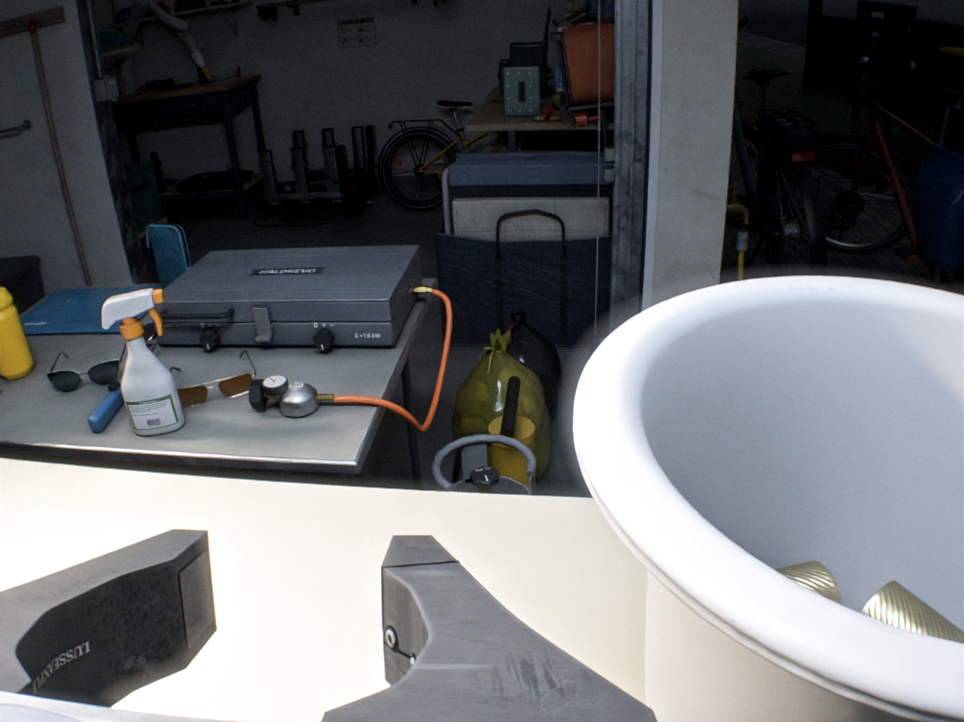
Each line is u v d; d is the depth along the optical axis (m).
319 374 1.200
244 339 1.288
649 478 0.316
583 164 2.475
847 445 0.532
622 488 0.313
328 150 4.121
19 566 0.749
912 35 3.937
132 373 1.007
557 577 0.718
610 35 2.188
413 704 0.088
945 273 2.498
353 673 0.623
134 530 0.807
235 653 0.644
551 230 2.550
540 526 0.788
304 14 4.410
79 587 0.122
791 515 0.567
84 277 2.745
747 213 2.209
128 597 0.131
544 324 2.712
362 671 0.624
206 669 0.627
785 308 0.497
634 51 1.929
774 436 0.533
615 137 2.065
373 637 0.660
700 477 0.515
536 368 2.161
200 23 4.497
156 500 0.857
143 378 1.012
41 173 2.607
